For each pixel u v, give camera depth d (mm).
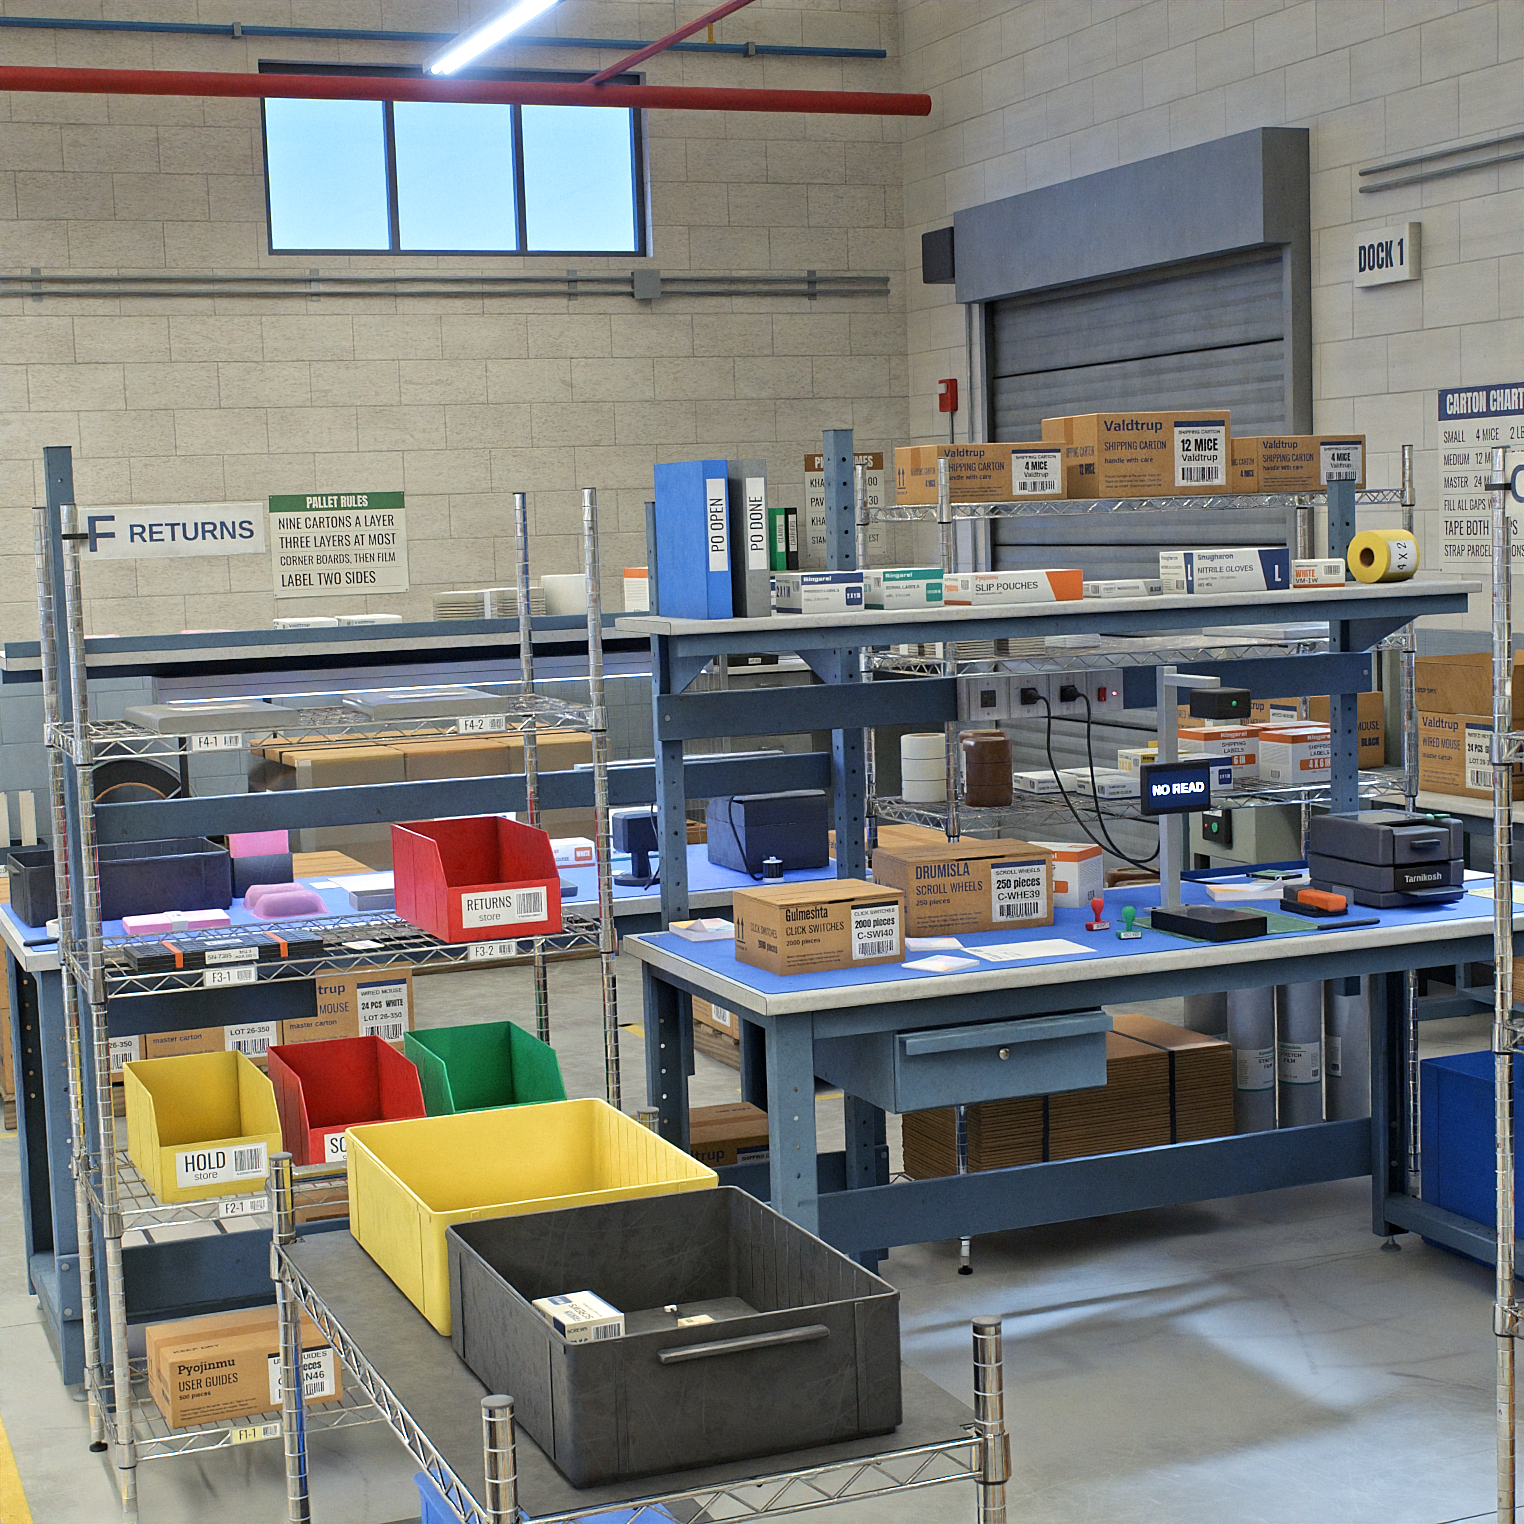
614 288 11856
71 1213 4979
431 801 5148
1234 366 9705
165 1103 4694
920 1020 4490
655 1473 2115
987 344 11541
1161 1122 5831
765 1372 2139
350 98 10822
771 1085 4408
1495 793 3478
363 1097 4832
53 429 10975
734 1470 2122
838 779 5446
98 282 10994
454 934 4486
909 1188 5287
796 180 12147
